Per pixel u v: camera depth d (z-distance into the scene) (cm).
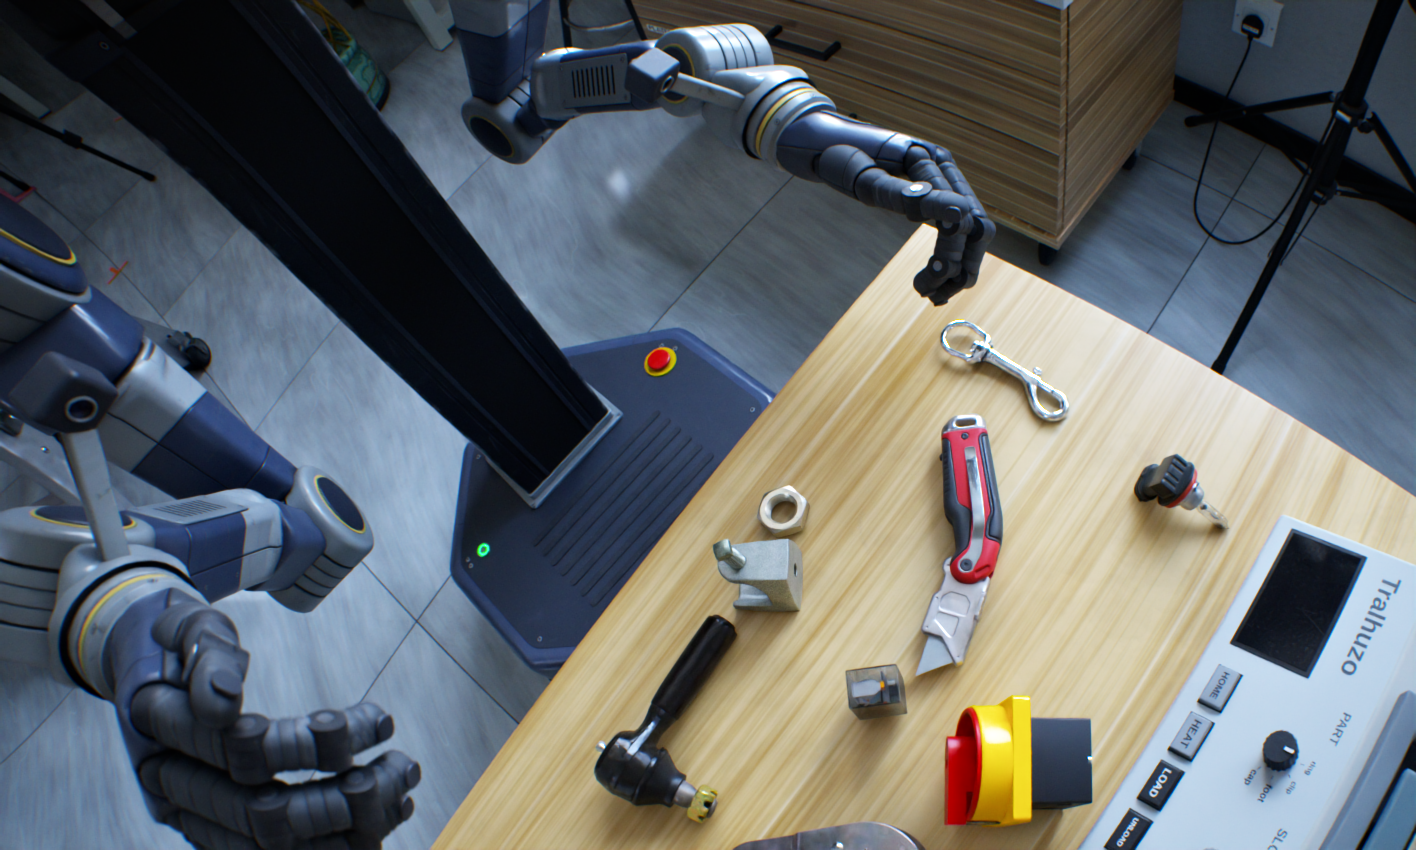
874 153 47.8
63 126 244.5
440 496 152.2
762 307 154.9
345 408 165.0
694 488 115.3
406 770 24.4
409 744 135.7
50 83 256.4
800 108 51.2
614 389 123.3
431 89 203.8
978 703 50.3
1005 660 50.9
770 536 56.0
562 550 115.2
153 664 22.1
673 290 159.8
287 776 137.2
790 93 51.6
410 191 74.0
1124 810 44.0
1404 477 125.0
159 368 45.8
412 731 136.5
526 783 52.6
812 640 53.2
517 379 102.1
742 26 55.0
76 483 29.1
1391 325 134.8
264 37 53.4
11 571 29.3
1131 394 55.6
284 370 173.6
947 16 103.0
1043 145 115.0
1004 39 100.9
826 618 53.5
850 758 50.3
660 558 56.7
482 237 175.3
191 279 196.8
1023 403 56.6
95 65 47.5
